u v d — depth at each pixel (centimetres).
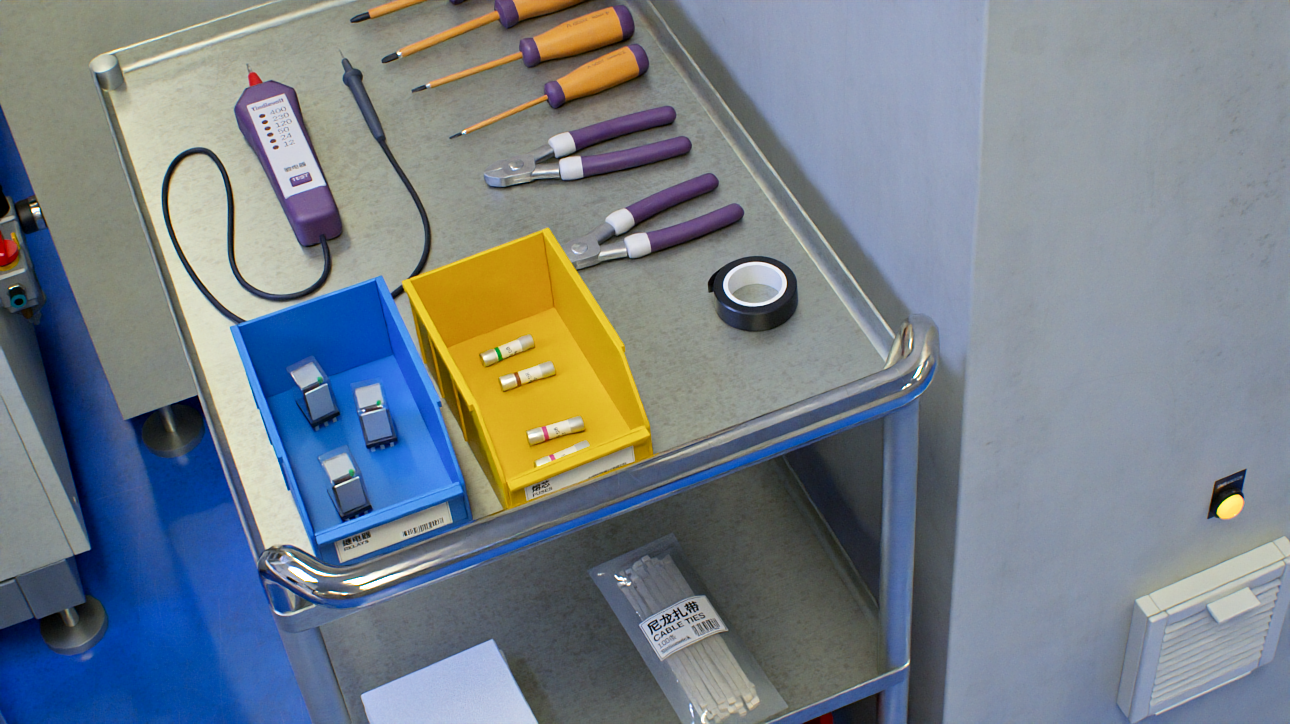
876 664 151.4
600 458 123.0
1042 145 116.2
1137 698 162.8
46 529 207.0
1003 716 161.0
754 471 166.4
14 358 198.3
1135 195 122.7
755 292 135.9
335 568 109.3
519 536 110.6
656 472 112.3
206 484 238.5
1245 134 123.0
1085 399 135.3
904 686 151.0
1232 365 139.8
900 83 122.3
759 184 143.8
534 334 134.4
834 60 132.0
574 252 138.7
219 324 138.5
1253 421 146.0
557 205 144.2
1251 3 115.1
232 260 142.5
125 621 224.6
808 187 146.0
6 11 191.8
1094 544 148.6
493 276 131.7
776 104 146.6
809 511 162.1
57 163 205.9
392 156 149.2
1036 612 151.9
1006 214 119.1
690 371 131.2
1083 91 114.5
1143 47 114.0
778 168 151.3
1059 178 118.8
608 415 128.5
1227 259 131.1
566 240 141.4
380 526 120.7
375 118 151.8
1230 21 115.4
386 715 148.6
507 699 148.6
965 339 126.3
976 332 125.6
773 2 139.6
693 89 152.3
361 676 155.0
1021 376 130.6
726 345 132.6
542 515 110.9
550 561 161.5
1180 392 139.5
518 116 152.0
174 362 230.5
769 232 140.1
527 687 152.9
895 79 122.9
